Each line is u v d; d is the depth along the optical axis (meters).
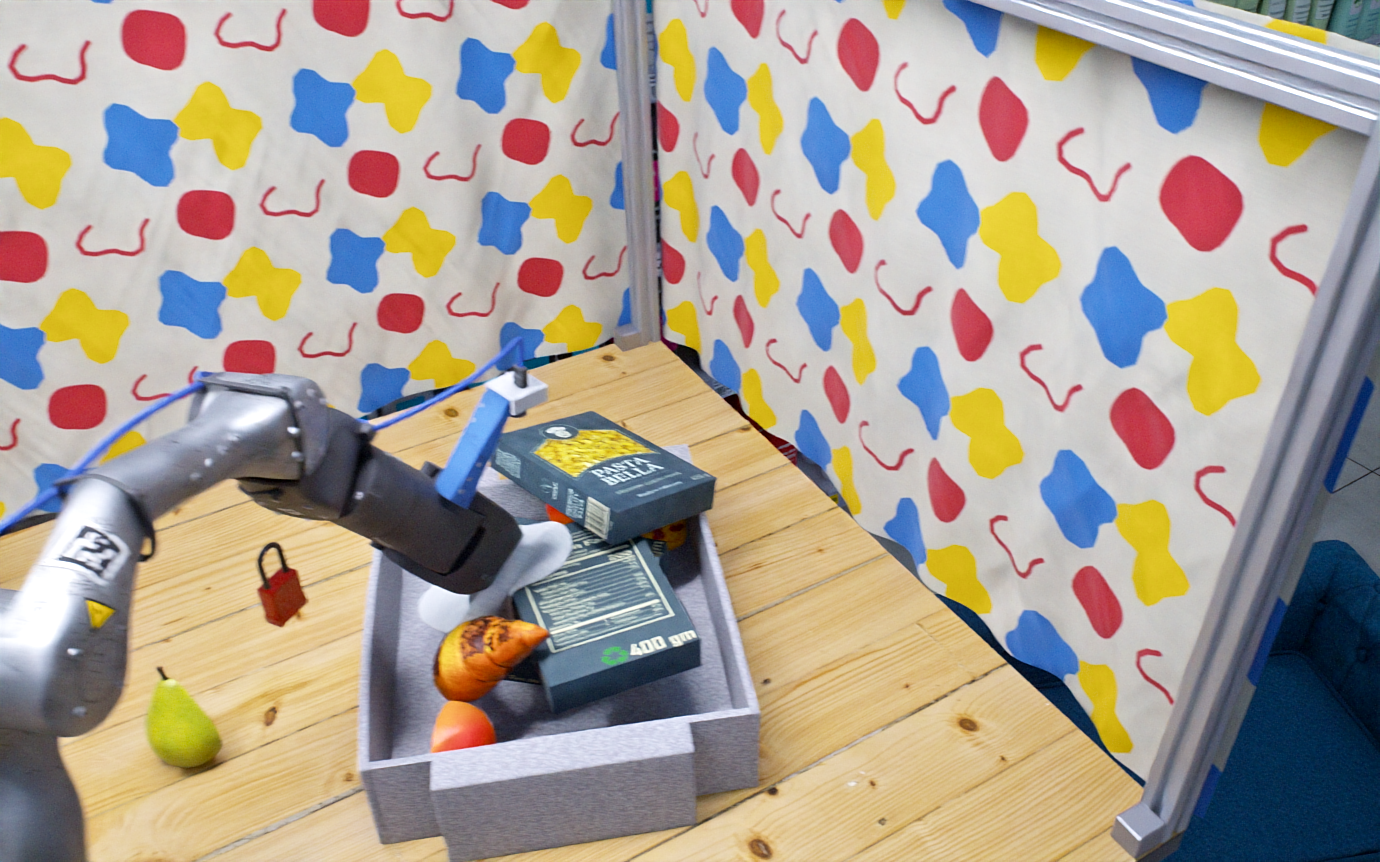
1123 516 0.918
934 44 0.927
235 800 0.984
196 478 0.634
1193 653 0.828
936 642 1.114
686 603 1.139
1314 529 0.757
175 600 1.188
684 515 1.093
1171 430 0.843
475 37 1.285
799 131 1.144
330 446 0.775
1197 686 0.840
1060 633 1.045
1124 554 0.929
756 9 1.155
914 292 1.056
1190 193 0.762
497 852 0.929
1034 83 0.849
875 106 1.030
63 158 1.134
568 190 1.434
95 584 0.539
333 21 1.200
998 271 0.945
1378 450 2.588
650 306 1.554
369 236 1.347
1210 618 0.802
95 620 0.534
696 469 1.121
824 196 1.146
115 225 1.192
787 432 1.382
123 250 1.209
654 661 0.952
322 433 0.745
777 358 1.333
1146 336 0.837
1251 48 0.641
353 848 0.942
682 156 1.407
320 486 0.771
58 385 1.241
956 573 1.141
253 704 1.071
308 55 1.203
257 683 1.092
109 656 0.544
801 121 1.135
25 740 0.550
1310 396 0.684
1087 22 0.737
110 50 1.105
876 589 1.176
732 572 1.202
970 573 1.128
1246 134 0.713
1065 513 0.972
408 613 1.137
